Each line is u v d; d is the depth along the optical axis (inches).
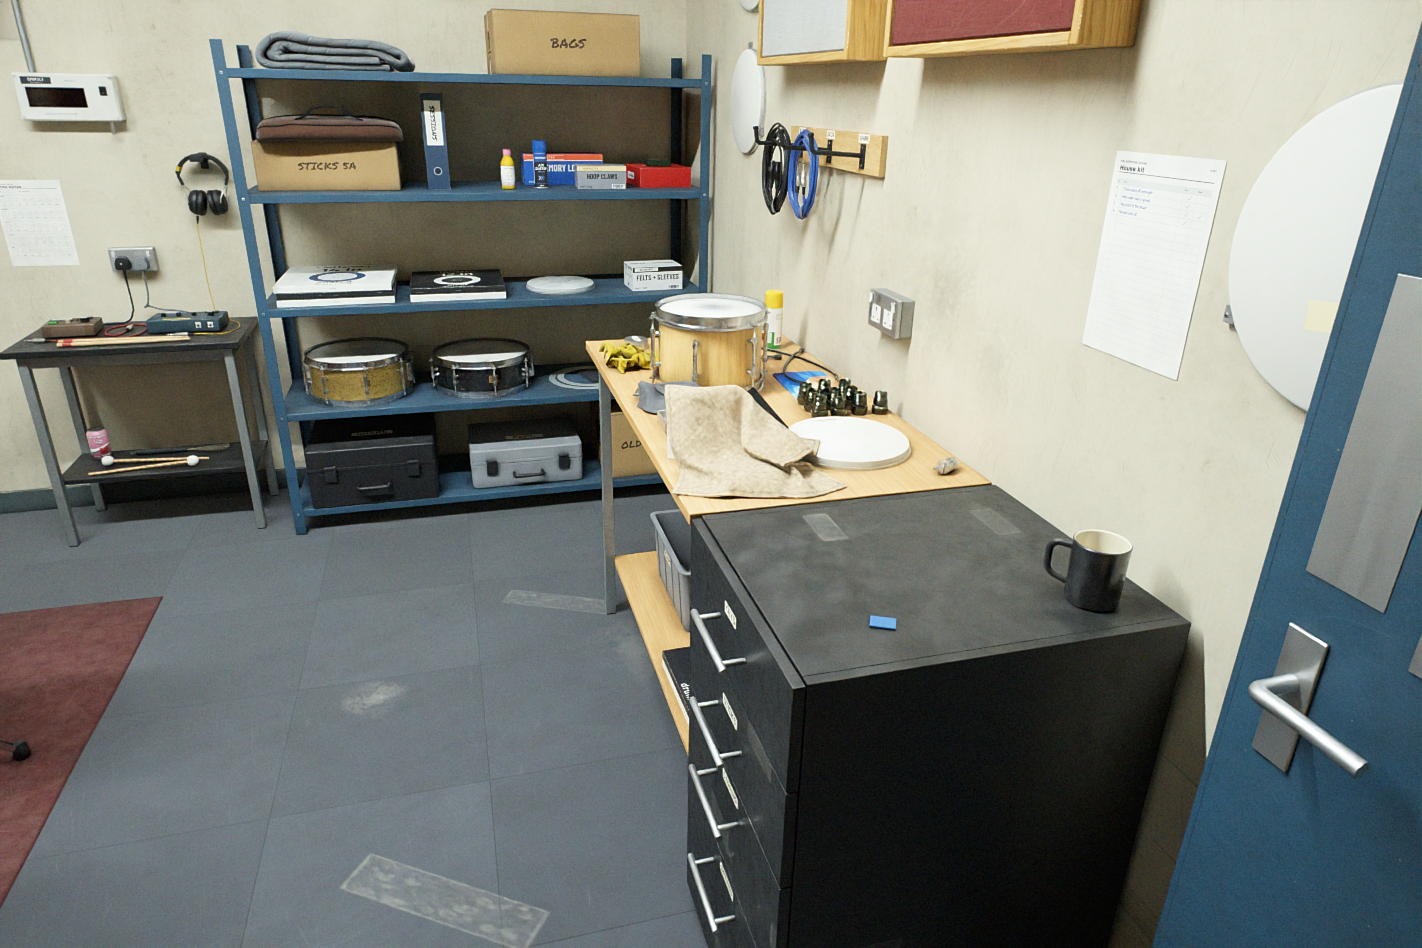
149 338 123.50
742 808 55.10
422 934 71.48
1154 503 53.03
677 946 70.90
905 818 49.63
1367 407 33.05
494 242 144.21
